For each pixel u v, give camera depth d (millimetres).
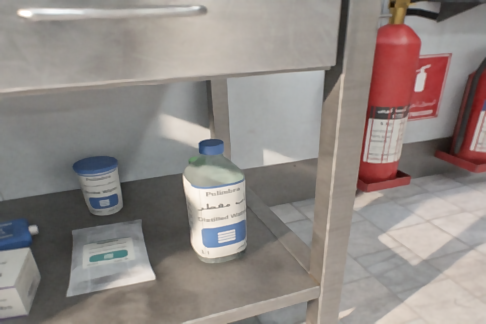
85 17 300
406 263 990
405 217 1197
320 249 607
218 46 383
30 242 752
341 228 582
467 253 1024
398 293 890
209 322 583
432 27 1166
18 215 866
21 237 741
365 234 1115
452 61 1253
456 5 1091
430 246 1055
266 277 657
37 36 327
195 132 1062
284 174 1232
